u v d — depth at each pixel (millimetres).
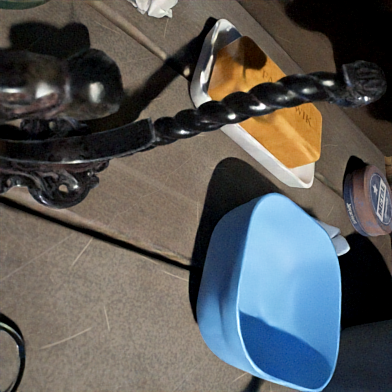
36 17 186
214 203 248
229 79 240
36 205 168
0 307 147
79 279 172
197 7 281
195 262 226
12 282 152
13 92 86
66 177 173
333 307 241
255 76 248
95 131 196
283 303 258
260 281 253
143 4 229
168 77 243
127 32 232
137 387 181
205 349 215
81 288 172
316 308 248
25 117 104
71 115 104
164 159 225
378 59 352
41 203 165
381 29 346
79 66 95
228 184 262
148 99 227
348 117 438
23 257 157
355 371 269
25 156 154
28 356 151
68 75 95
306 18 324
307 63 370
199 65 249
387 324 290
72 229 176
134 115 217
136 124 164
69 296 167
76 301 169
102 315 176
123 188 200
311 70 378
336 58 359
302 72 382
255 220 246
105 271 182
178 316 207
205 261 214
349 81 136
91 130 194
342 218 374
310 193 340
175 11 262
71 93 95
